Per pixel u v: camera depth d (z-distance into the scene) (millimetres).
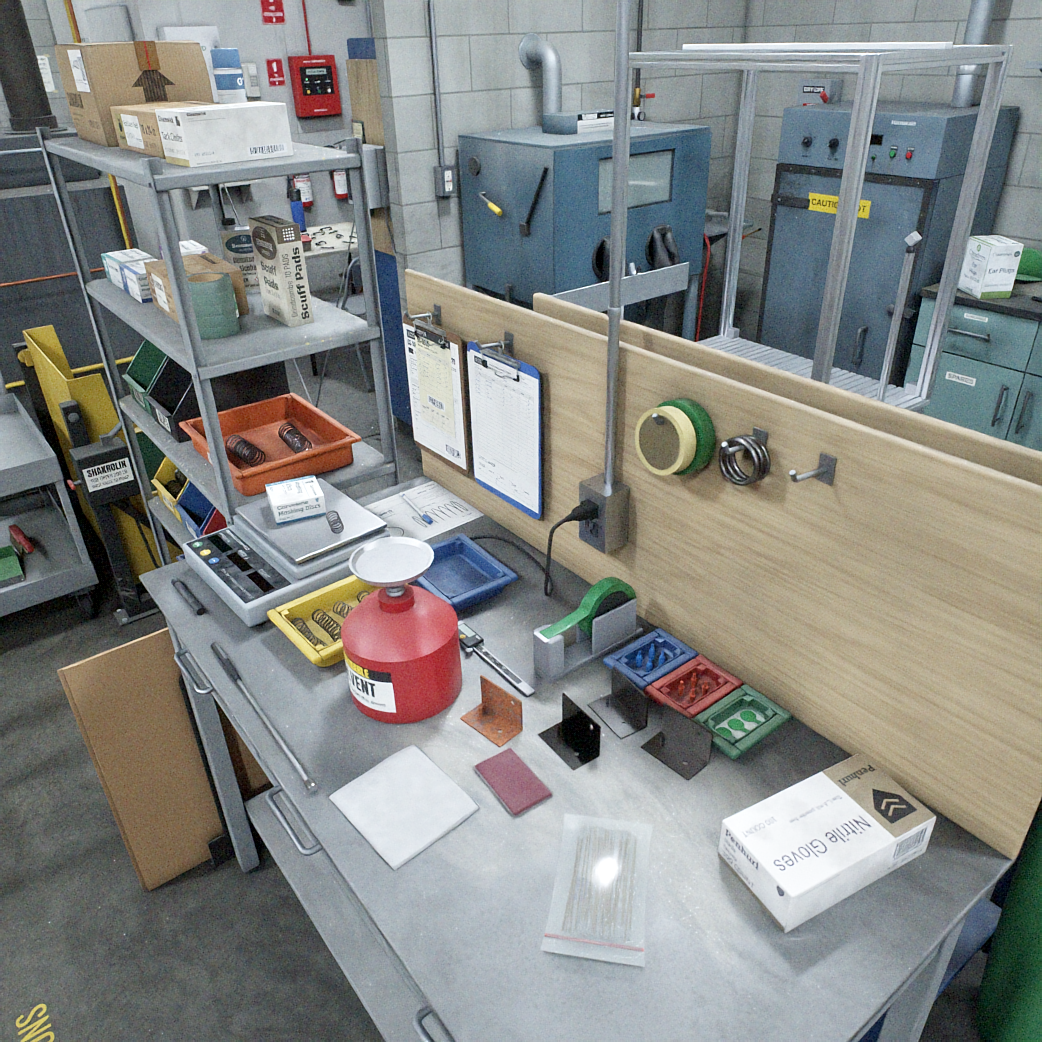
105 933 2005
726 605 1346
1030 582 937
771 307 4020
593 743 1251
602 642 1434
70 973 1921
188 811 2066
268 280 2022
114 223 3717
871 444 1040
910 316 3466
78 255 2394
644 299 1728
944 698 1077
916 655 1089
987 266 3164
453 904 1046
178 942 1980
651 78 4048
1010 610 967
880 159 3373
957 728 1076
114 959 1948
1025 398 3171
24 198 3478
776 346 4071
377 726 1318
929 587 1041
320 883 1879
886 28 3752
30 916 2049
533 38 3571
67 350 3798
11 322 3622
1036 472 931
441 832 1134
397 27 3212
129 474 2782
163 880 2110
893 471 1028
